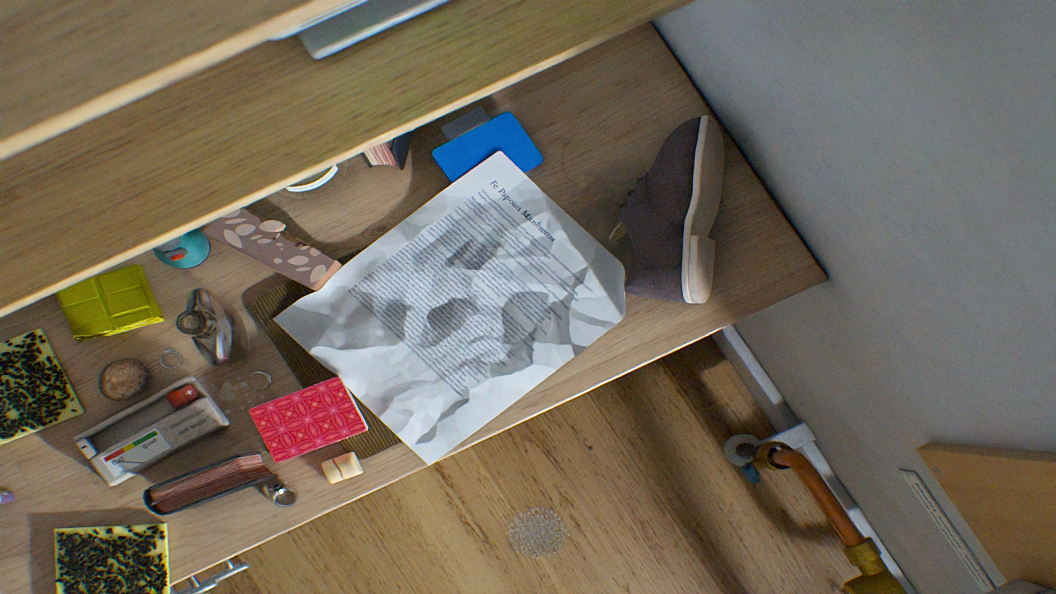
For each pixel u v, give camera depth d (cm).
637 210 146.2
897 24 95.0
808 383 196.8
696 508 233.9
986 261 106.7
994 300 110.2
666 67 152.5
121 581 147.0
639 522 233.7
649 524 233.7
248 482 136.4
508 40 103.8
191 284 150.5
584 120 152.0
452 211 150.5
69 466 148.9
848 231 134.7
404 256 150.3
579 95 152.2
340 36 102.5
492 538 233.5
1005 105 87.6
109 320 148.6
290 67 103.6
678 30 146.2
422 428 148.8
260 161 103.0
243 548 148.2
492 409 149.1
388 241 150.4
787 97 126.6
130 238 102.5
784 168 141.5
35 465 148.9
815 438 217.1
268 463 148.9
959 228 107.6
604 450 234.7
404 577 232.9
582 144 151.8
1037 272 99.1
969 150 96.9
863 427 181.8
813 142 127.7
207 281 150.5
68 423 149.2
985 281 109.5
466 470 234.4
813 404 202.8
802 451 223.2
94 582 147.1
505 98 152.2
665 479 234.3
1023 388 116.6
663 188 144.8
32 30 69.2
